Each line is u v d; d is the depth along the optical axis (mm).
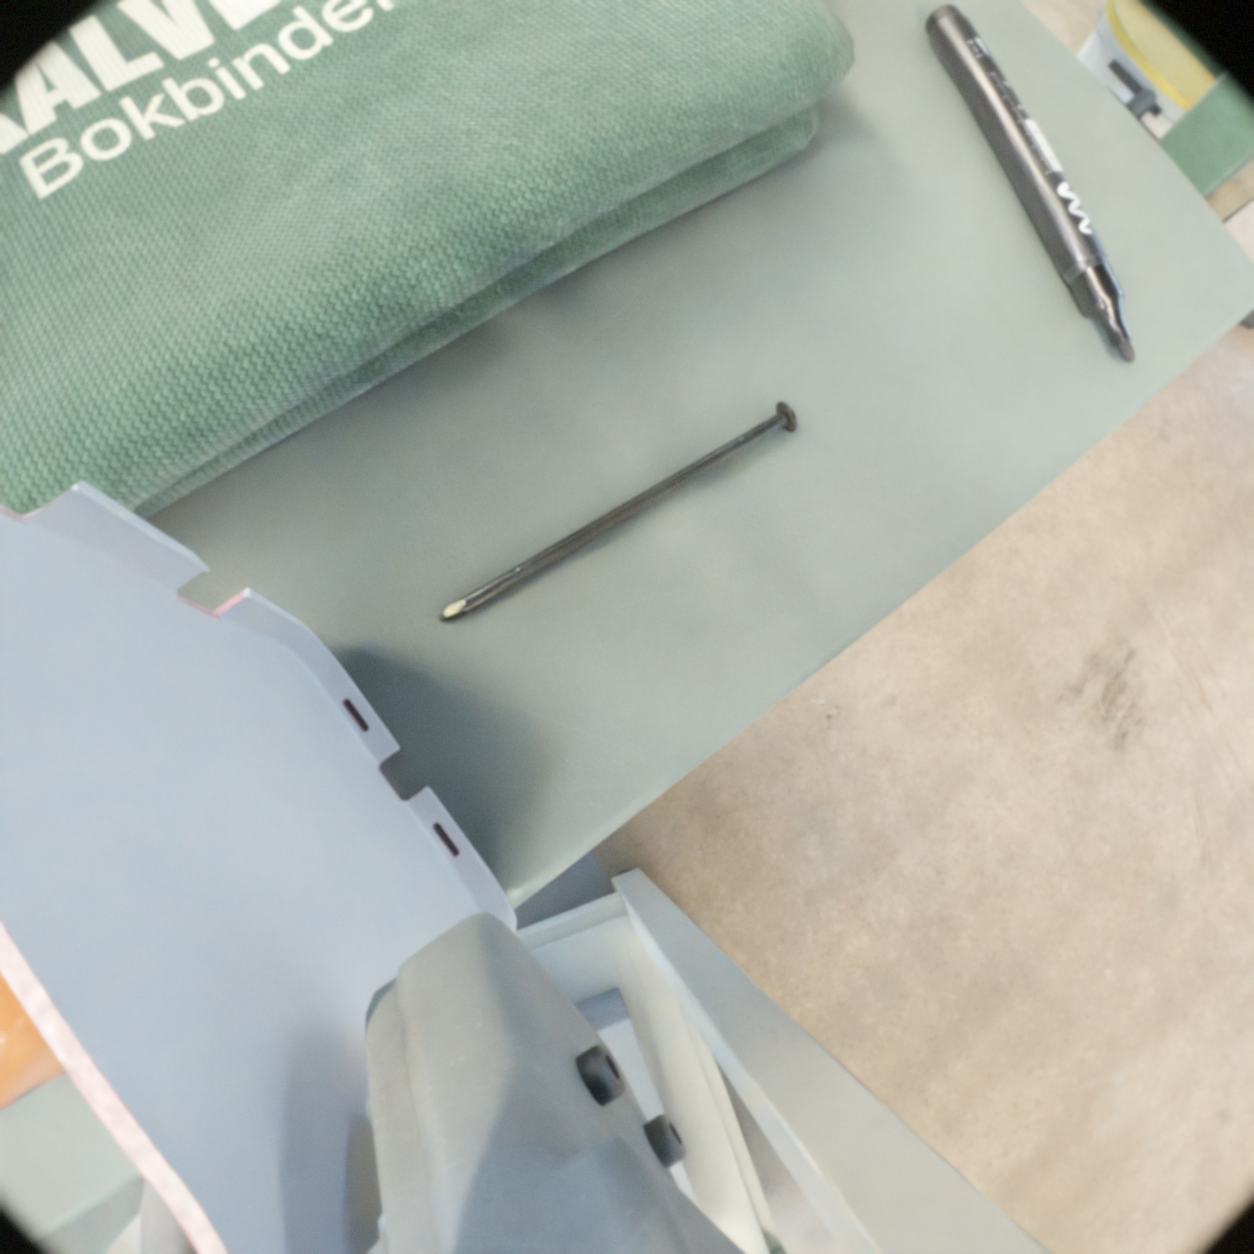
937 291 204
